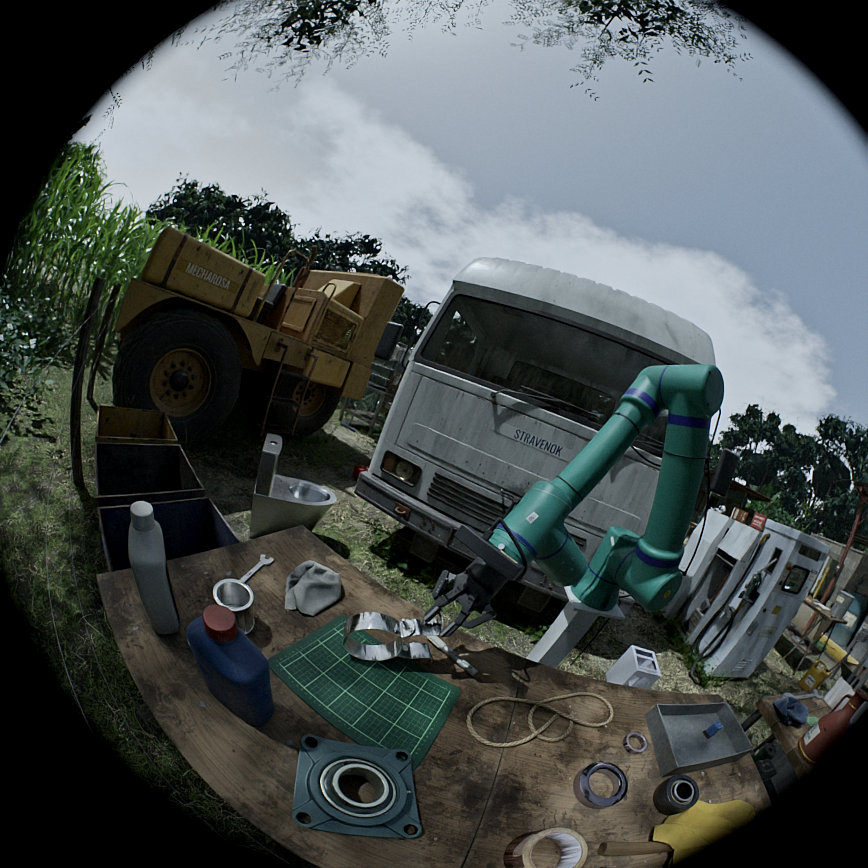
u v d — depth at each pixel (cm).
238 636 15.9
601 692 39.5
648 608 57.0
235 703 12.3
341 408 621.7
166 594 17.5
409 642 45.8
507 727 28.8
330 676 29.4
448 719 28.7
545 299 184.4
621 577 70.0
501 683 40.5
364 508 261.4
